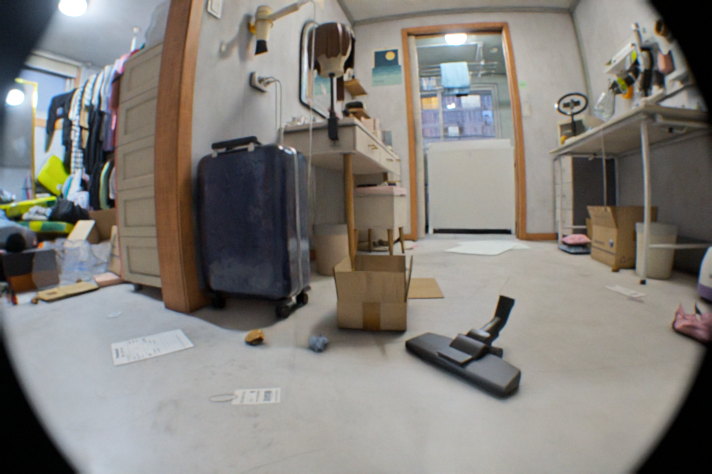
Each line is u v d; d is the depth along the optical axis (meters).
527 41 2.300
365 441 0.383
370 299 0.792
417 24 2.587
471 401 0.458
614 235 1.236
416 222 2.772
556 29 2.194
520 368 0.540
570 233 2.036
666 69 1.048
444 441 0.369
